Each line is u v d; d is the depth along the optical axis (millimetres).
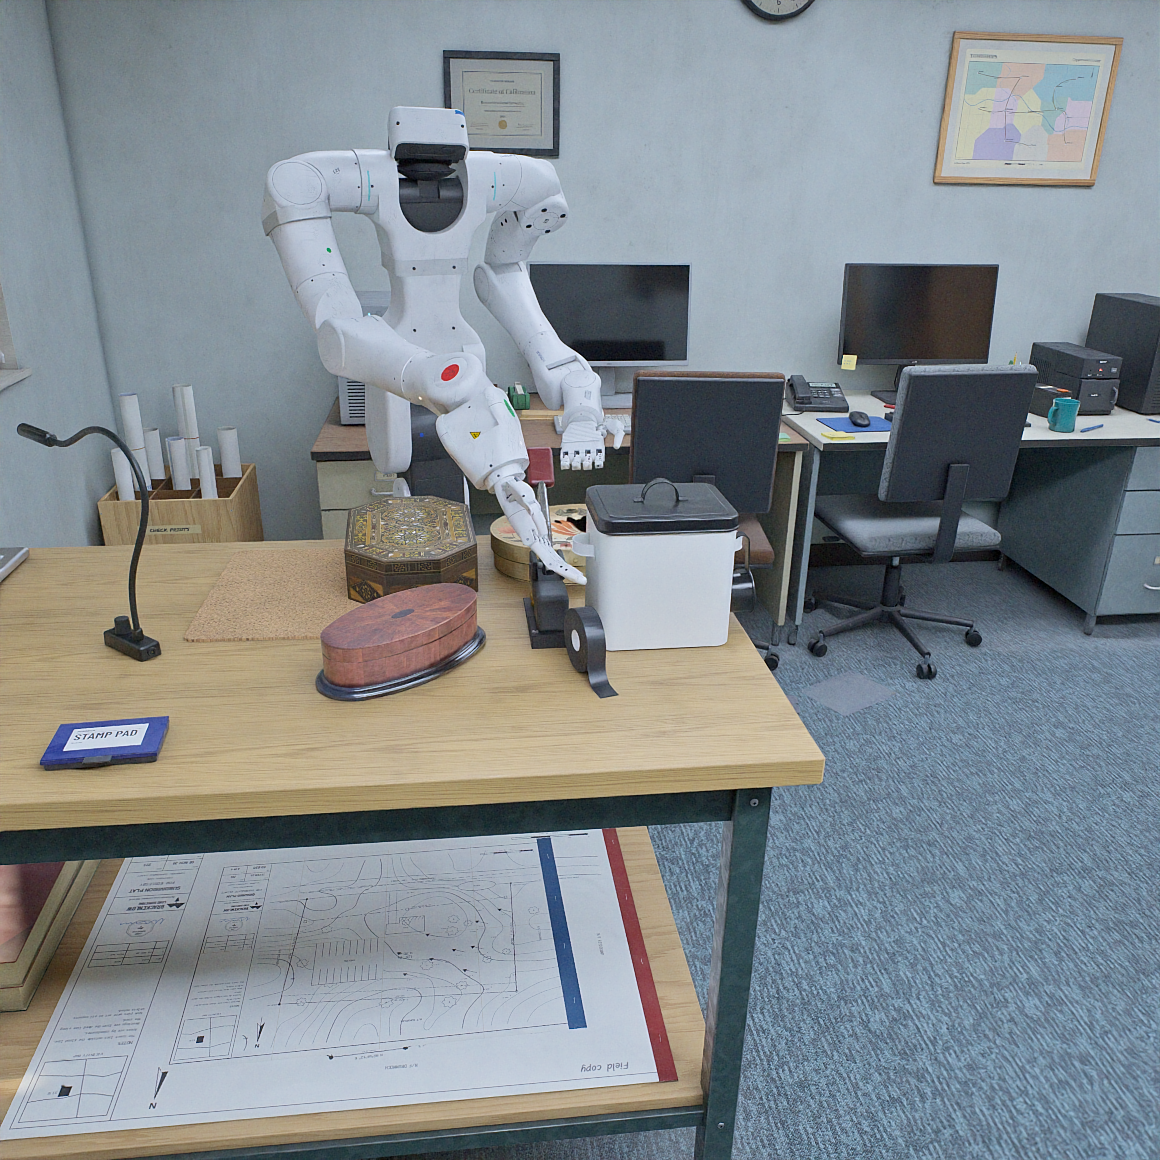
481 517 3814
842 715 2958
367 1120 1320
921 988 1969
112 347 3411
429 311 1758
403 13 3124
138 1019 1466
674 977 1563
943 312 3518
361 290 3436
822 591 3829
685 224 3479
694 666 1303
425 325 1766
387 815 1112
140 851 1092
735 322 3636
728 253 3536
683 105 3327
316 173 1563
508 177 1715
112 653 1313
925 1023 1888
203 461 3189
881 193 3517
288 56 3132
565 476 3680
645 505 1318
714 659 1322
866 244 3581
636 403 2697
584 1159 1618
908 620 3592
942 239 3607
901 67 3361
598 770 1077
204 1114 1321
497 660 1310
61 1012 1476
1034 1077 1776
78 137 3150
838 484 3825
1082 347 3532
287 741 1119
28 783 1036
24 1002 1483
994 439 2918
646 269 3352
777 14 3227
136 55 3081
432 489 1898
